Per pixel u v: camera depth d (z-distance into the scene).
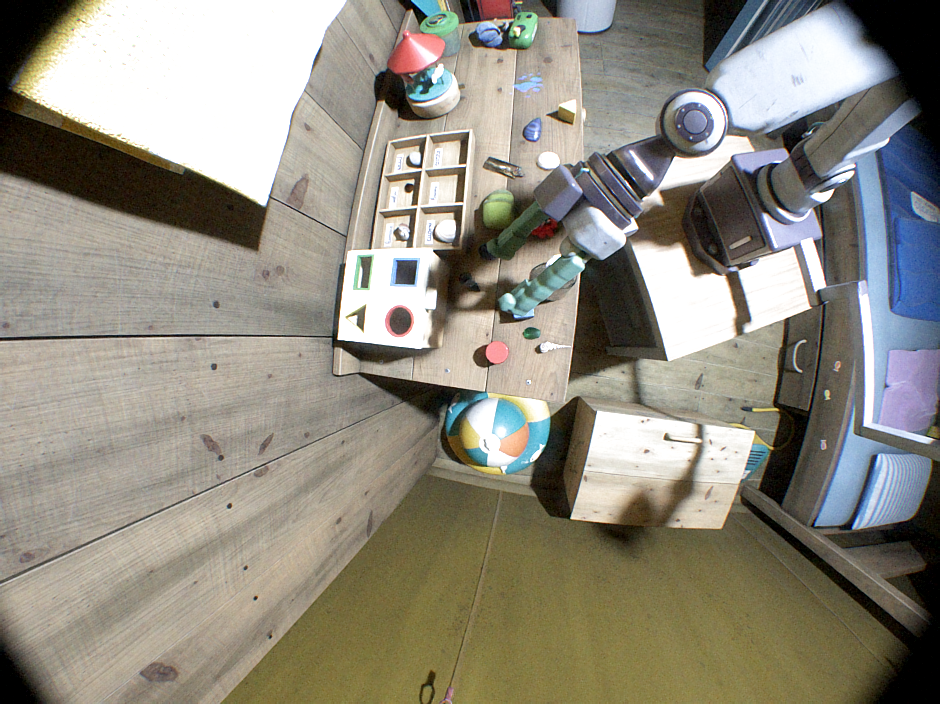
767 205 0.289
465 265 0.491
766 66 0.063
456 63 0.444
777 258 0.448
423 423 1.086
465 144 0.458
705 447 0.709
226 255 0.255
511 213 0.435
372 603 0.533
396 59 0.326
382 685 0.337
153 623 0.154
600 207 0.178
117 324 0.150
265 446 0.358
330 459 0.525
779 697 0.182
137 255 0.156
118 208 0.126
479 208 0.473
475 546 0.802
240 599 0.287
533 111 0.422
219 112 0.128
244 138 0.160
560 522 0.950
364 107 0.406
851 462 0.470
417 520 0.907
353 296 0.425
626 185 0.162
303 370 0.429
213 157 0.142
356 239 0.471
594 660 0.395
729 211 0.377
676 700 0.265
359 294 0.422
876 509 0.375
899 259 0.304
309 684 0.304
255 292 0.310
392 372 0.546
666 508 0.756
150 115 0.085
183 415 0.229
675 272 0.538
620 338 0.960
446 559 0.729
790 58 0.051
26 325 0.076
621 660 0.384
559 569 0.701
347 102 0.360
